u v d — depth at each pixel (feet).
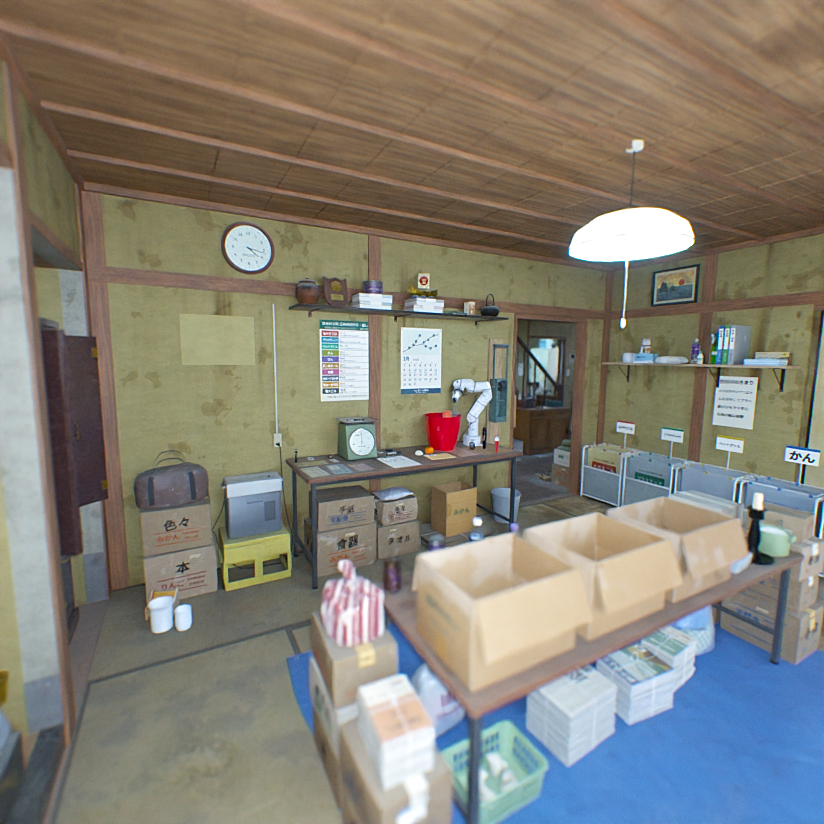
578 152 6.567
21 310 4.657
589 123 5.754
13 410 4.716
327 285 9.805
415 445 11.928
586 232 6.158
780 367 10.267
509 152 6.591
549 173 7.324
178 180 7.784
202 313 9.087
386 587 5.423
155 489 8.185
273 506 9.309
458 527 11.222
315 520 8.788
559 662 4.223
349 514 9.645
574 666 4.221
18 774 4.398
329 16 3.987
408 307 10.881
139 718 5.725
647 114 5.529
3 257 4.544
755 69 4.652
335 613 4.681
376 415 11.221
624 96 5.155
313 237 10.005
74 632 7.475
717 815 4.571
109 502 8.631
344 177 7.577
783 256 10.776
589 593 4.504
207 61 4.617
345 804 4.320
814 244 10.247
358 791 3.927
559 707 5.153
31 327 4.737
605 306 14.916
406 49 4.405
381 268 10.886
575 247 6.953
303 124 5.854
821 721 5.778
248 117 5.696
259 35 4.233
